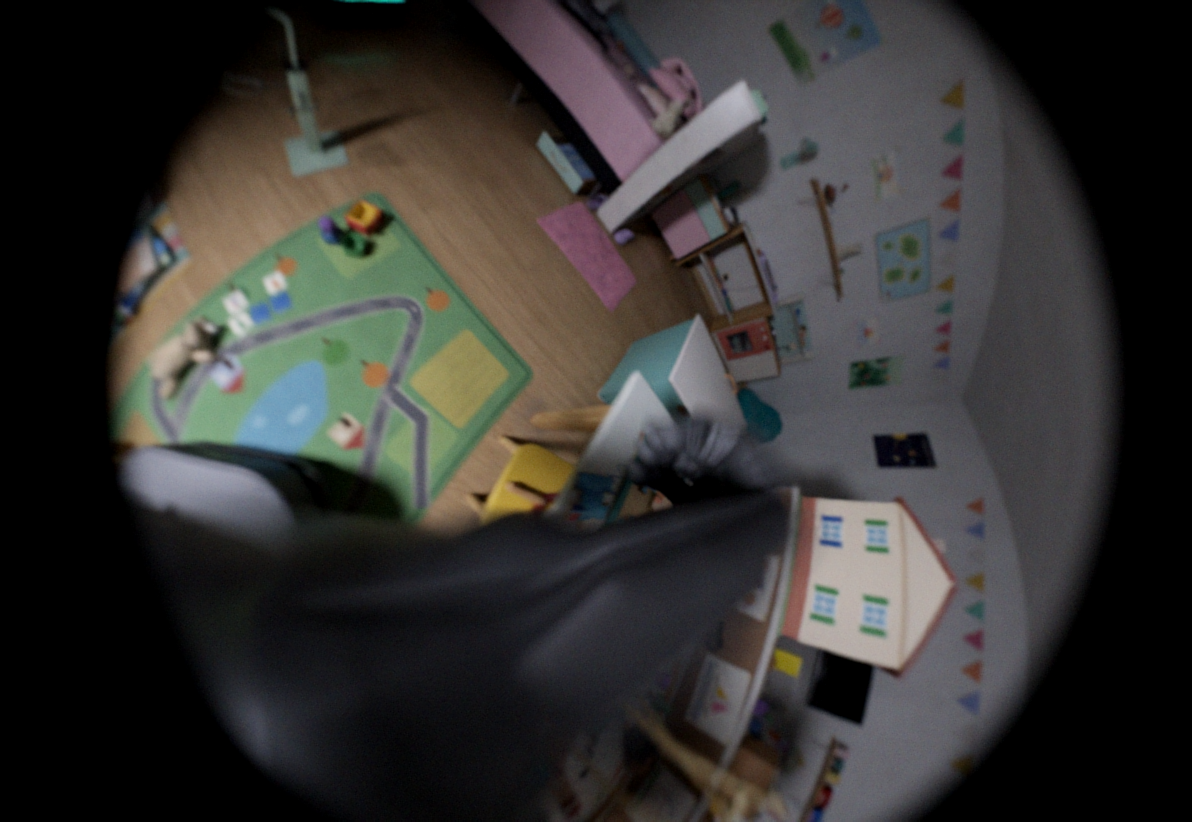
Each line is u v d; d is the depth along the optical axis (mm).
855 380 1827
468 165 666
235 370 190
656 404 440
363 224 401
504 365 767
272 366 268
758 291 1863
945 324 941
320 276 353
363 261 440
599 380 1081
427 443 565
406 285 539
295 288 303
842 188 940
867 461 1623
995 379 645
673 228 1512
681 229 1490
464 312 675
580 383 1002
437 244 607
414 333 559
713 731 291
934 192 555
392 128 426
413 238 545
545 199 941
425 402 573
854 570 397
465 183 664
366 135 367
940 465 1048
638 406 402
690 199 1296
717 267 1911
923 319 1068
